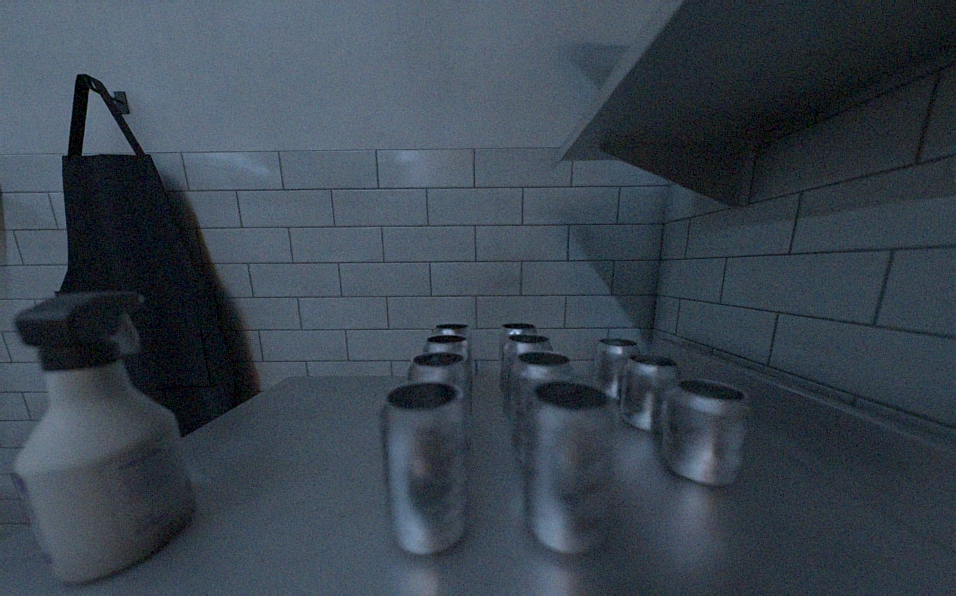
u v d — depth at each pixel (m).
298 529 0.256
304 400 0.509
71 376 0.207
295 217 0.662
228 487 0.306
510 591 0.205
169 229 0.618
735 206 0.468
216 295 0.698
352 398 0.516
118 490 0.214
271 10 0.585
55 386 0.206
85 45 0.600
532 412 0.225
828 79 0.300
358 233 0.667
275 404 0.495
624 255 0.671
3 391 0.752
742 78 0.298
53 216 0.666
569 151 0.481
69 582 0.211
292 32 0.592
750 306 0.453
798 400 0.339
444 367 0.302
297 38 0.594
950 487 0.230
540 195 0.648
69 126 0.629
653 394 0.383
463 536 0.248
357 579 0.214
